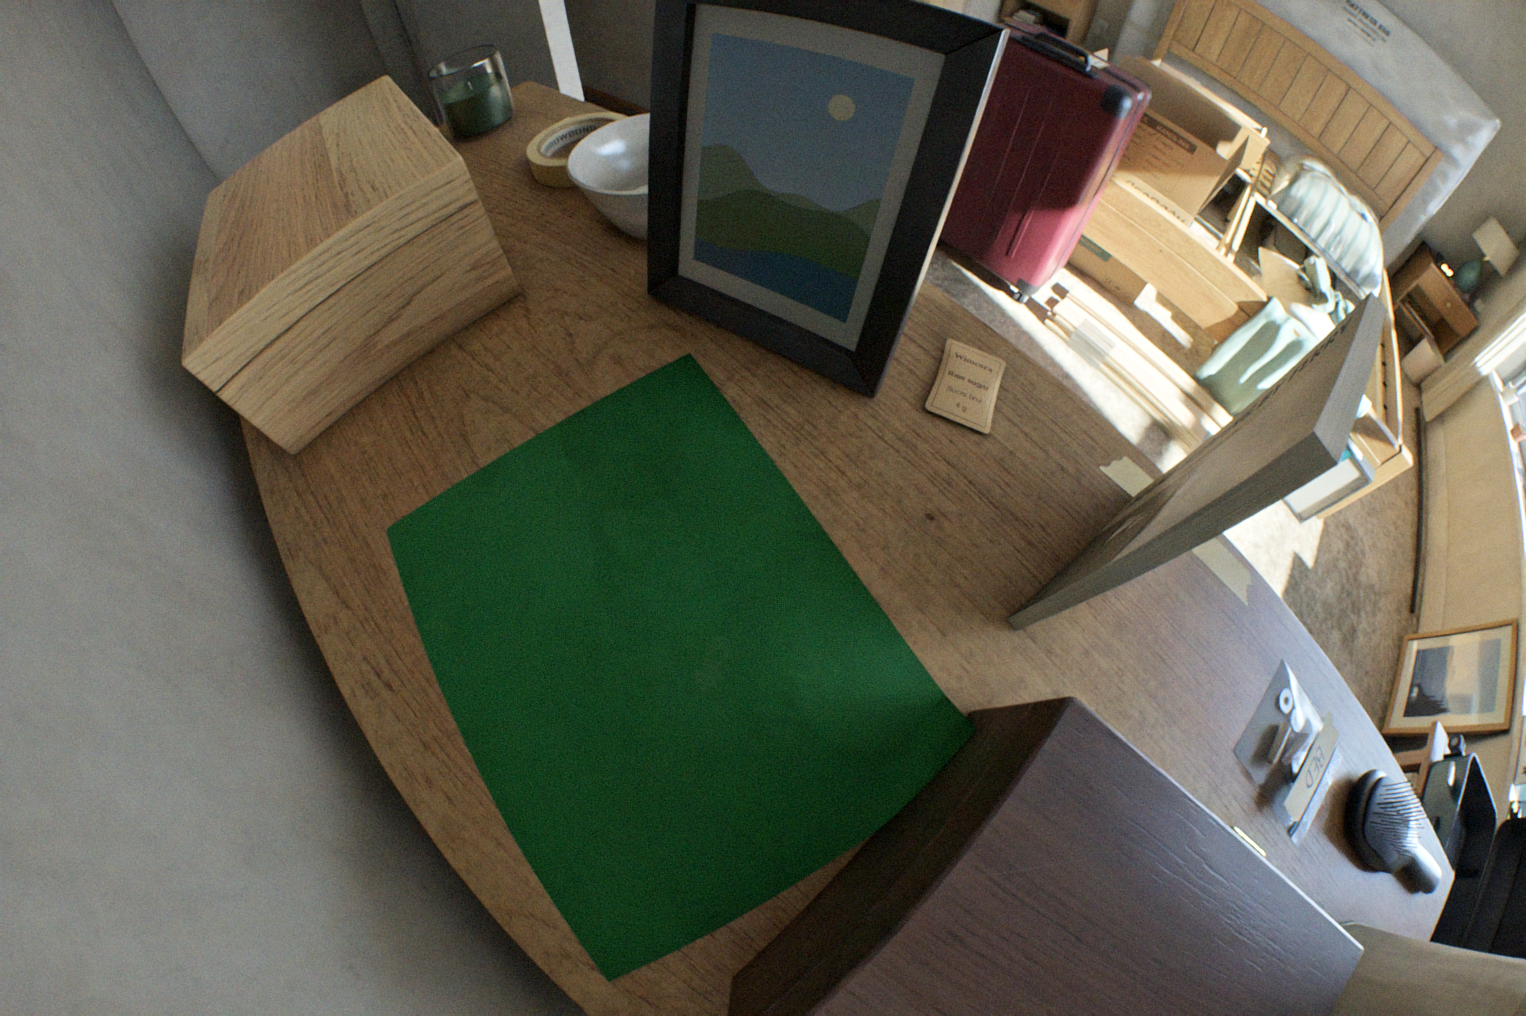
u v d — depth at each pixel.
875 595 0.270
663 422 0.308
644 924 0.204
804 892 0.213
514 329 0.339
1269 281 1.262
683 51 0.207
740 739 0.241
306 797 0.198
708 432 0.305
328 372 0.281
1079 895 0.131
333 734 0.263
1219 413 1.268
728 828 0.225
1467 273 1.013
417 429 0.308
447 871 0.258
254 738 0.191
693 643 0.260
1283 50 1.211
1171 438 1.282
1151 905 0.126
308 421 0.293
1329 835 0.193
